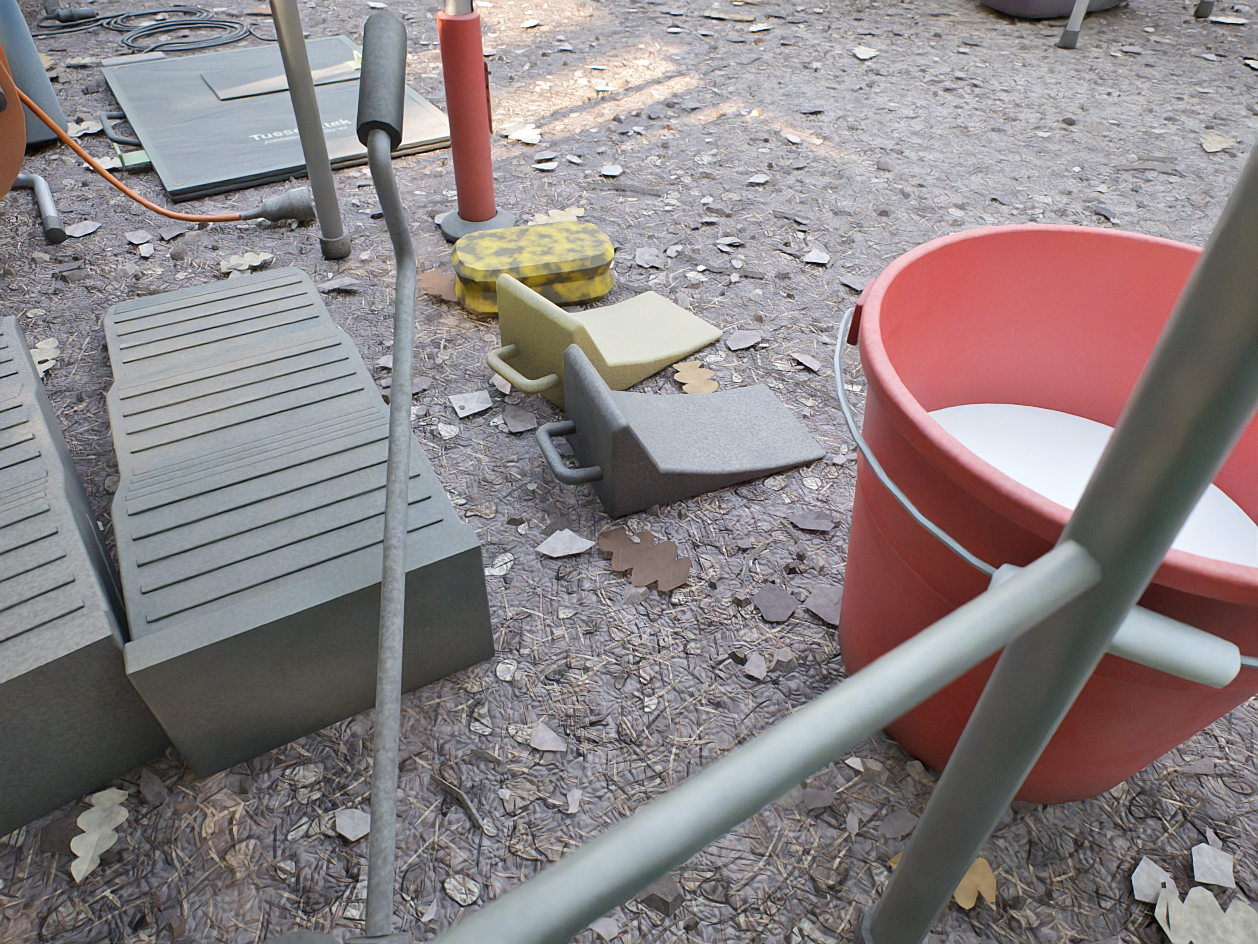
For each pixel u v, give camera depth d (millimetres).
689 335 829
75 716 444
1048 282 512
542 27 1604
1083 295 514
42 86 1088
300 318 778
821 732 184
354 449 556
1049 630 247
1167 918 444
